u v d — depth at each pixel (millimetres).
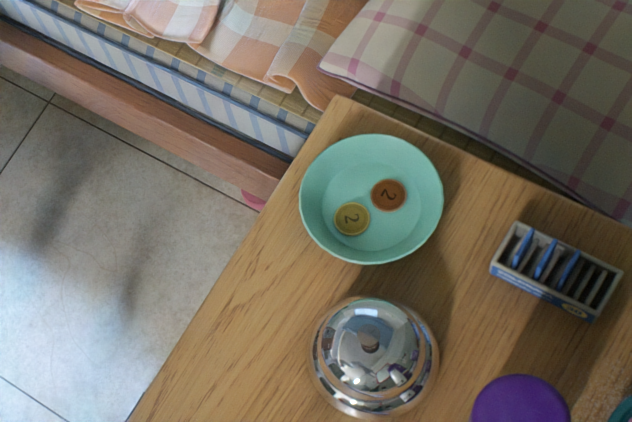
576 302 687
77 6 1276
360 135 764
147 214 1629
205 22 1199
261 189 1344
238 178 1361
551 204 734
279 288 763
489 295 724
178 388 758
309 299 755
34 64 1447
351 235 757
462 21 1010
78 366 1576
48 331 1607
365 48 1060
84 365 1574
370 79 1073
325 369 704
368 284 748
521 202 740
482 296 725
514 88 986
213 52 1210
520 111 987
